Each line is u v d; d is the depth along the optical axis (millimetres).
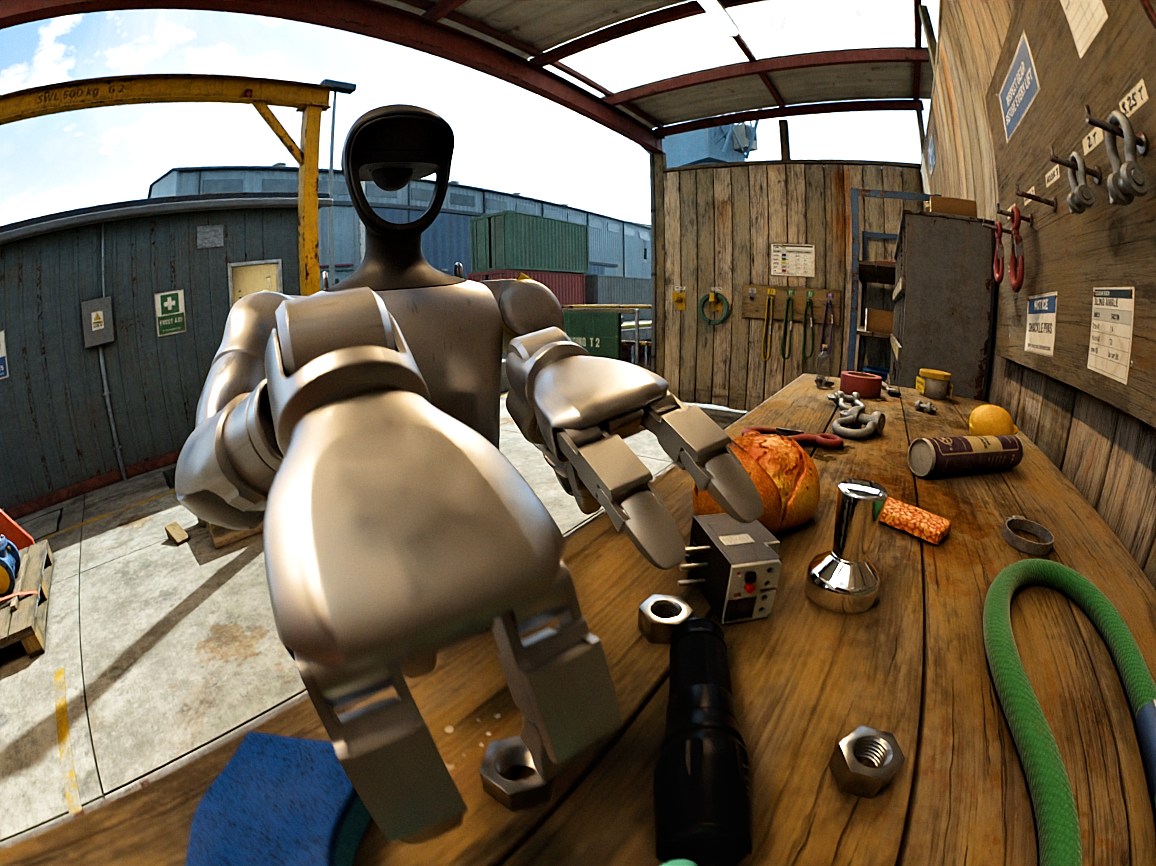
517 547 127
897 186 3144
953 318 1111
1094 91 214
